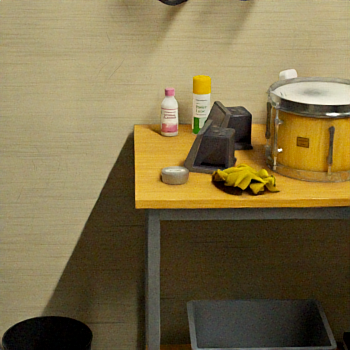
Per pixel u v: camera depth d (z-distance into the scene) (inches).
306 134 97.79
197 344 118.70
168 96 110.60
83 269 123.00
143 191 95.97
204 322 117.92
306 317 118.39
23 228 120.73
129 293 124.44
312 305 117.94
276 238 122.83
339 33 114.34
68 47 113.36
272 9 113.01
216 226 121.89
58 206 119.97
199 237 122.28
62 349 122.87
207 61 114.72
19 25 112.22
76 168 118.42
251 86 116.00
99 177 118.95
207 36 113.71
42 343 122.60
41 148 117.35
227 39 113.94
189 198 94.40
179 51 114.15
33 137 116.83
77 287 123.81
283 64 115.28
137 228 121.46
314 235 122.95
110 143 117.55
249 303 117.50
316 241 123.24
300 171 98.74
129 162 118.48
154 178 99.33
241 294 125.26
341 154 98.31
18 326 120.21
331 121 96.90
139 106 116.17
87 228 121.14
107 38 113.22
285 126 99.06
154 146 108.60
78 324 120.83
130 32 113.12
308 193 95.94
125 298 124.65
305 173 98.88
